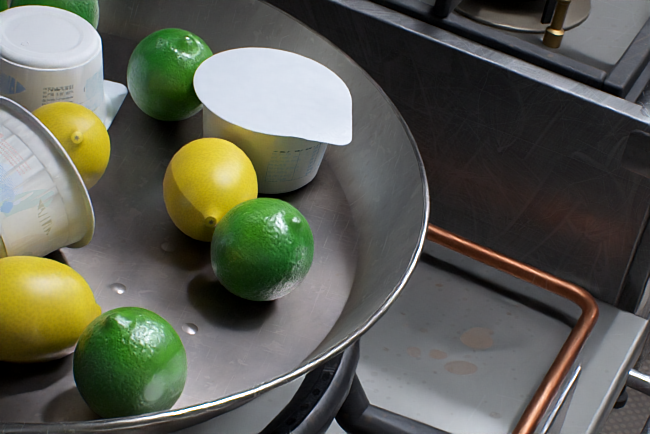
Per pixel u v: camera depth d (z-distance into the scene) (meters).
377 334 1.157
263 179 0.986
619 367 1.175
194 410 0.773
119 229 0.947
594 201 1.203
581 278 1.240
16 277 0.815
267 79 1.003
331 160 1.036
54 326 0.817
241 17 1.096
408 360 1.141
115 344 0.788
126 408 0.794
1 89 0.985
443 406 1.109
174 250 0.941
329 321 0.914
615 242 1.212
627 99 1.205
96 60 1.000
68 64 0.982
